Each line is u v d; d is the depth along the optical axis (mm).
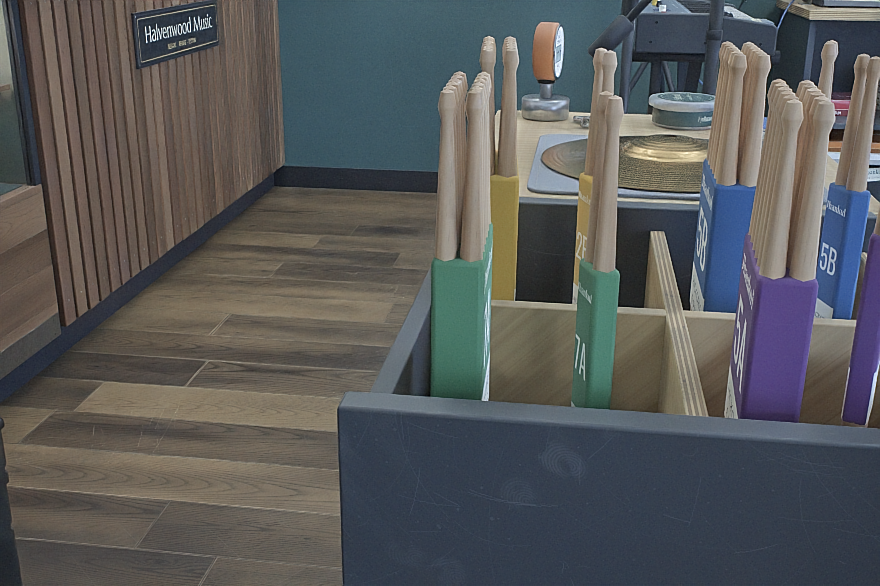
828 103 466
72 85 2397
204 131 3264
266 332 2678
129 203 2737
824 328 651
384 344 2605
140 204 2806
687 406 533
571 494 483
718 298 704
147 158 2835
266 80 3857
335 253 3341
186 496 1898
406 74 3987
